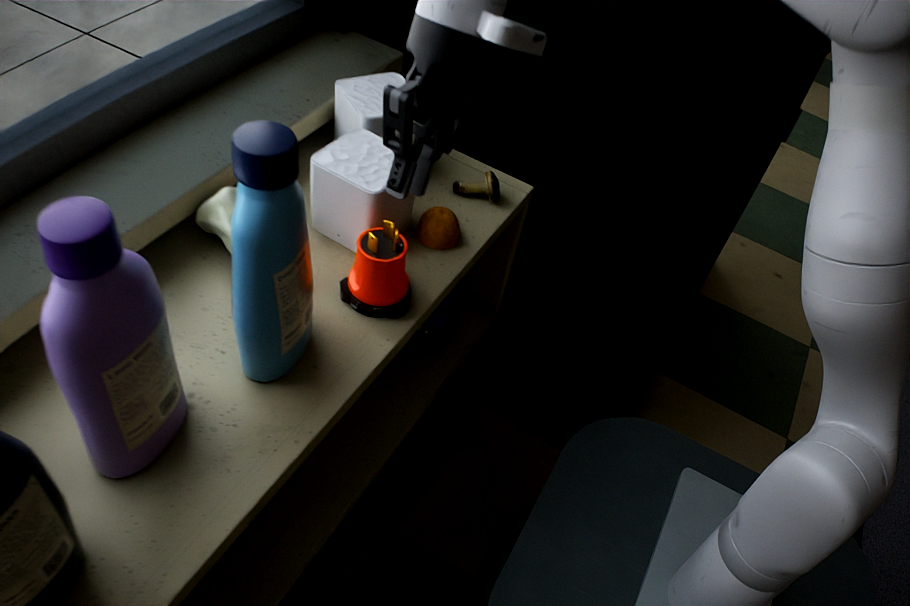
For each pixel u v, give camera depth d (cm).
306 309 62.6
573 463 94.6
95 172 70.5
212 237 75.7
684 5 85.3
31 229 63.9
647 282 113.5
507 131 109.4
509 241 96.7
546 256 120.7
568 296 123.7
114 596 49.5
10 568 41.1
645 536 89.0
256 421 61.3
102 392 47.7
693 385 148.2
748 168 93.9
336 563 100.5
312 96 86.1
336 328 69.8
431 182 88.5
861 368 56.0
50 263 41.7
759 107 88.3
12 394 58.9
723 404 145.9
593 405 137.7
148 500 54.9
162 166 72.7
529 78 102.1
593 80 97.4
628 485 93.7
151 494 55.3
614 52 93.5
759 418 144.9
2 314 56.9
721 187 97.5
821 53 80.5
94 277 42.5
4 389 59.1
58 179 69.0
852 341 53.6
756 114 89.0
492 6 58.7
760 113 88.7
